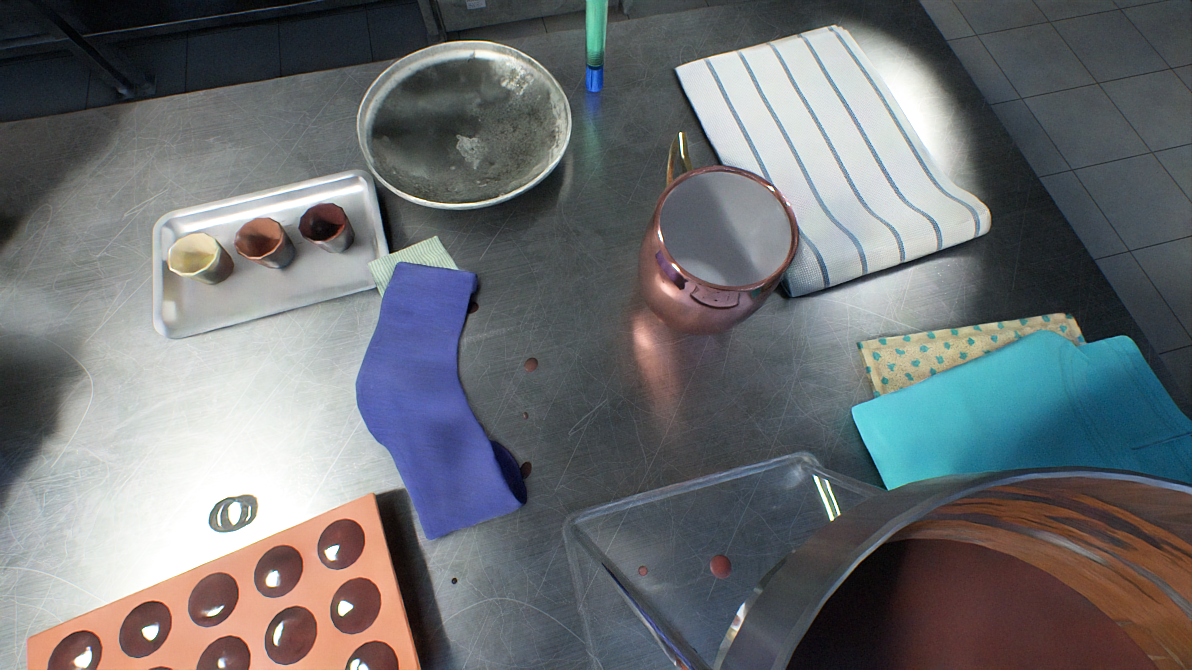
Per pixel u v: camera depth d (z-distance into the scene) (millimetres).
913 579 127
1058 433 333
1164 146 1582
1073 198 1504
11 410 337
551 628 299
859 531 92
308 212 364
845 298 380
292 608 282
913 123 441
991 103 1629
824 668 120
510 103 430
